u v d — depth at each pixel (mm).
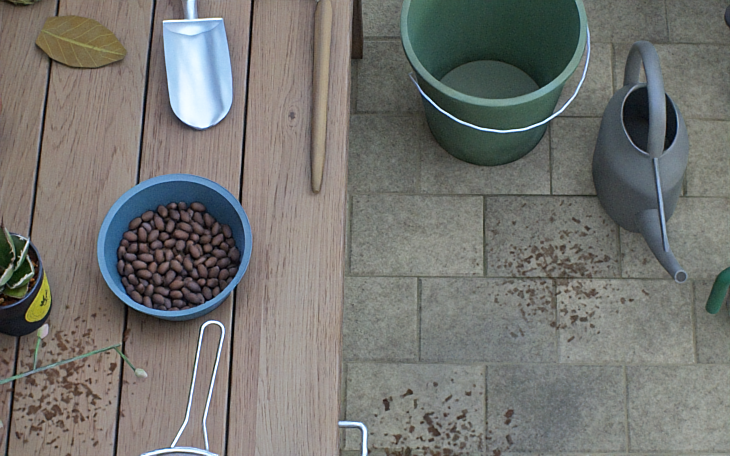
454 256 2889
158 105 2017
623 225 2888
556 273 2870
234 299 1925
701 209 2912
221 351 1882
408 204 2933
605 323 2829
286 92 2019
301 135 1994
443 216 2921
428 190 2943
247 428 1843
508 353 2811
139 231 1912
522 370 2797
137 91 2026
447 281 2870
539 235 2900
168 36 2030
